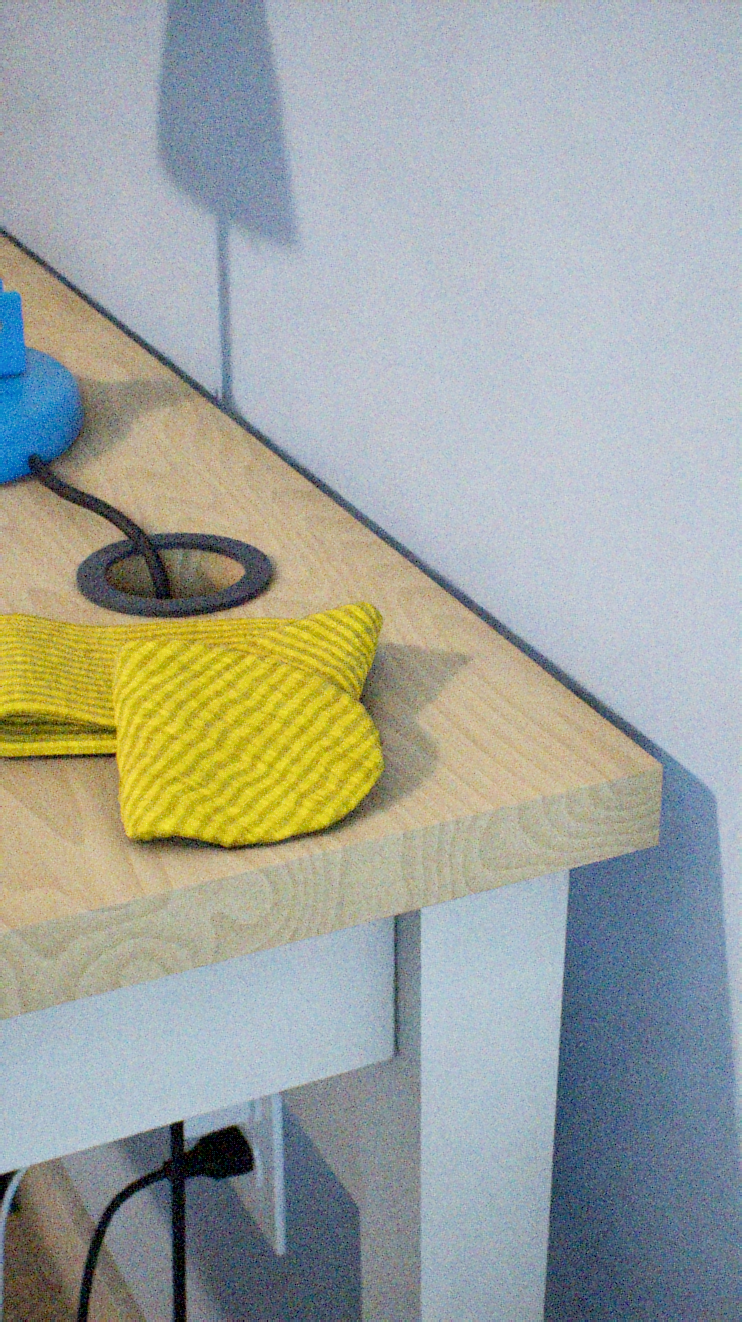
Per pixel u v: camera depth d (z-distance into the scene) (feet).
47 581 2.293
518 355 2.138
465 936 1.990
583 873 2.222
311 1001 2.001
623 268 1.927
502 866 1.884
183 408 2.800
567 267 2.017
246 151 2.684
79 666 2.028
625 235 1.914
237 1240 3.638
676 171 1.821
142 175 3.055
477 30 2.088
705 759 1.958
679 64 1.786
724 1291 2.116
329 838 1.808
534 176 2.041
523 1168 2.149
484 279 2.173
